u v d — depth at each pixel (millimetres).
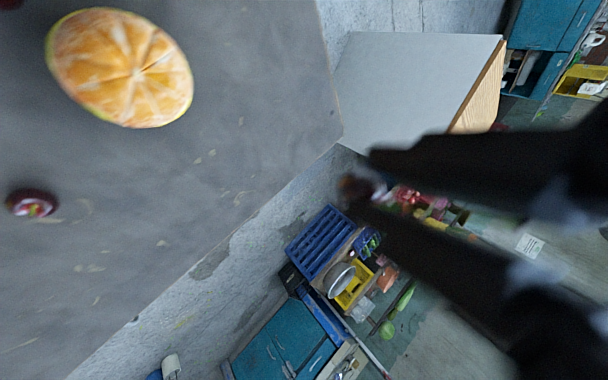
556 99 3778
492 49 795
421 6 1539
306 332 1958
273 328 2068
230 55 216
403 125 972
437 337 2522
